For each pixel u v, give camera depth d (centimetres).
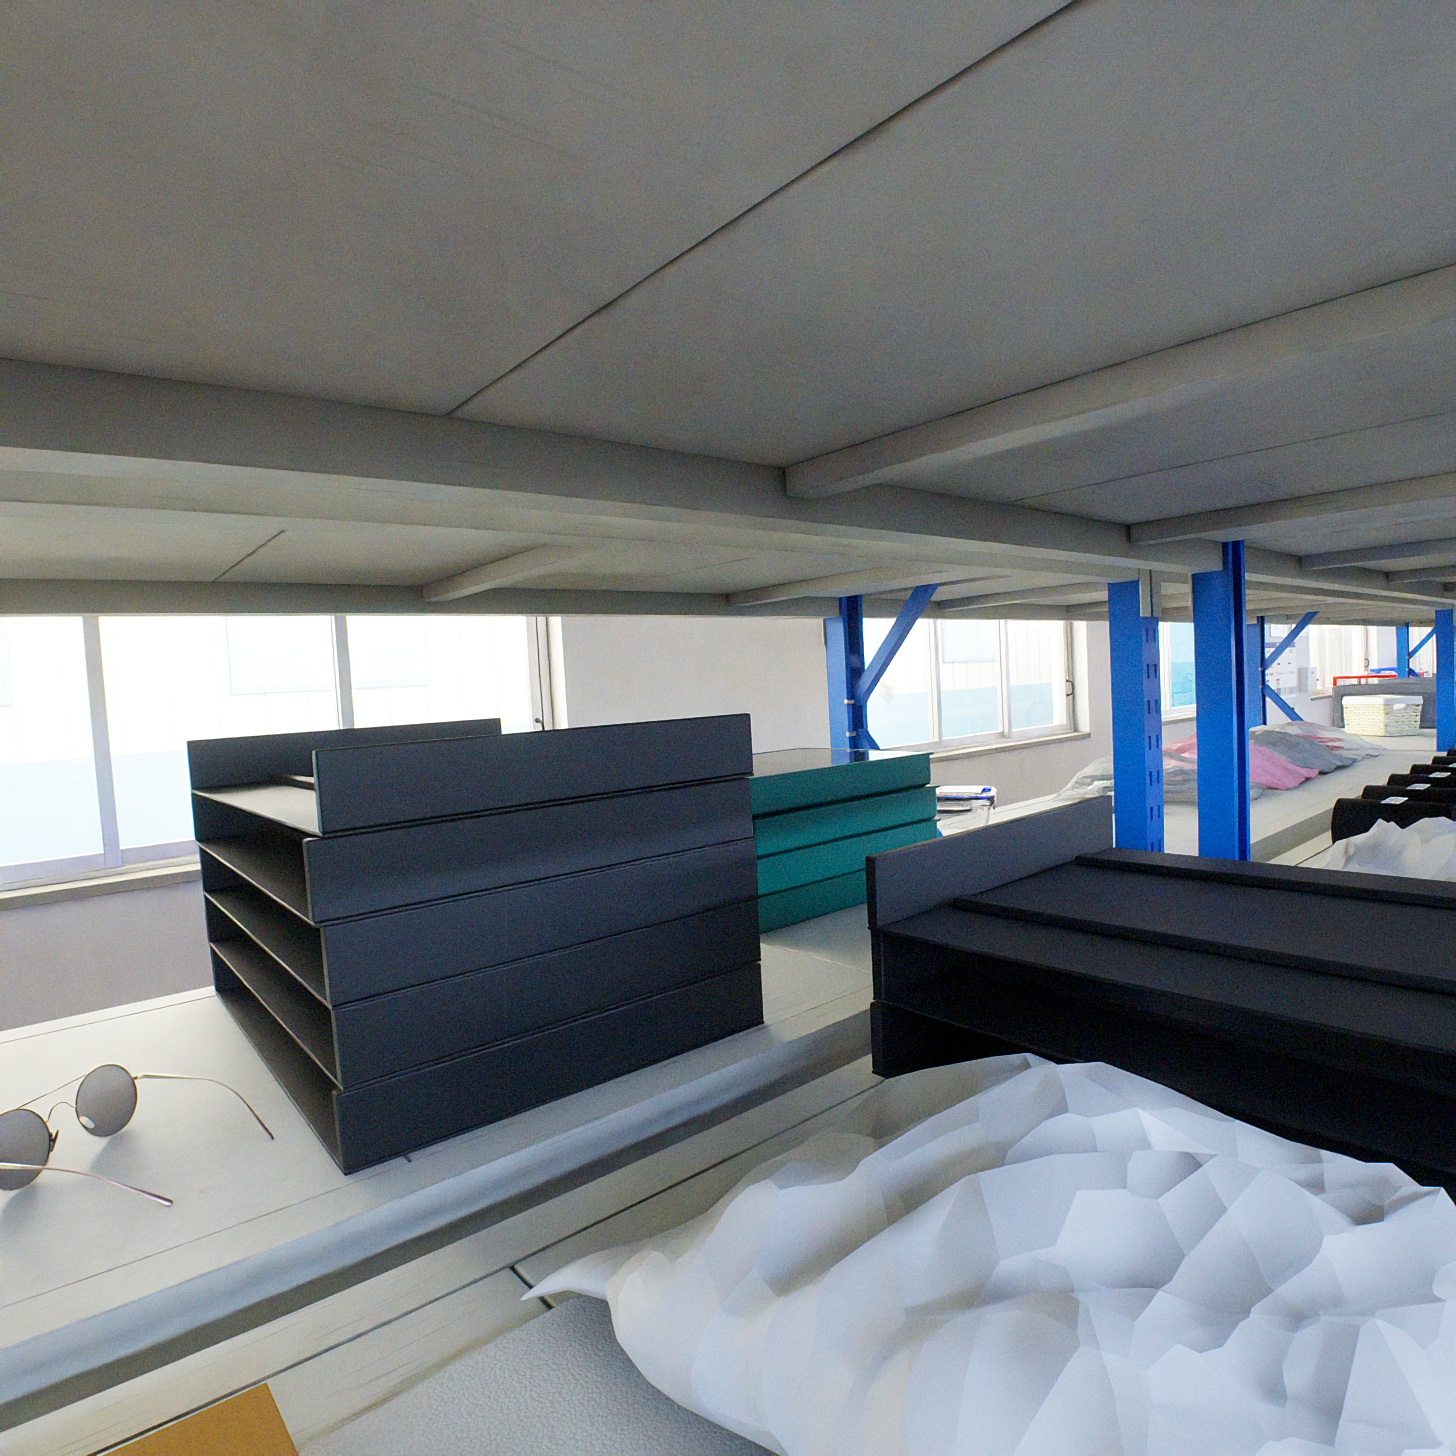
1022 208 27.6
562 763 68.6
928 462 53.2
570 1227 51.8
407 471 44.6
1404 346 35.5
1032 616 204.7
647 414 47.4
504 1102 65.8
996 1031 60.6
